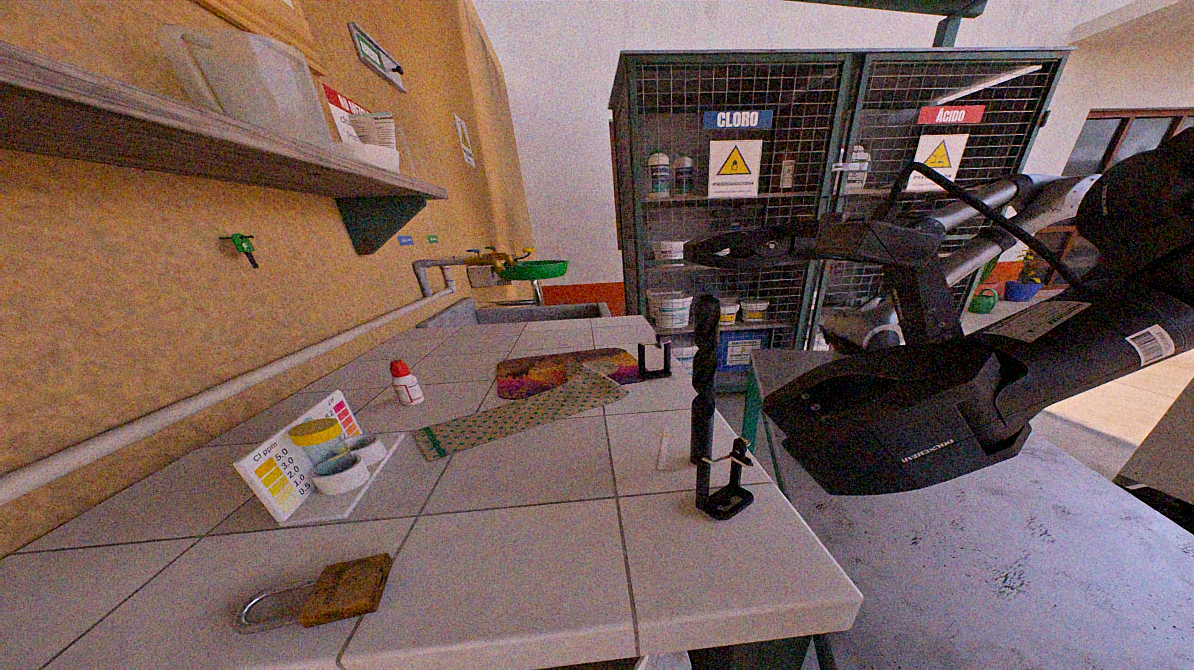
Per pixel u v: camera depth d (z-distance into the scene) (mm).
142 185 392
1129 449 1512
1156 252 203
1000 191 529
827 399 268
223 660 198
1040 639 244
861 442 213
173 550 272
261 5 562
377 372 624
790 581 228
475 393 523
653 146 1972
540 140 3341
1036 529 328
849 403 268
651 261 1666
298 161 384
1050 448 440
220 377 449
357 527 286
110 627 218
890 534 330
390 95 988
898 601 272
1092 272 233
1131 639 241
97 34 369
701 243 509
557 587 231
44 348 308
